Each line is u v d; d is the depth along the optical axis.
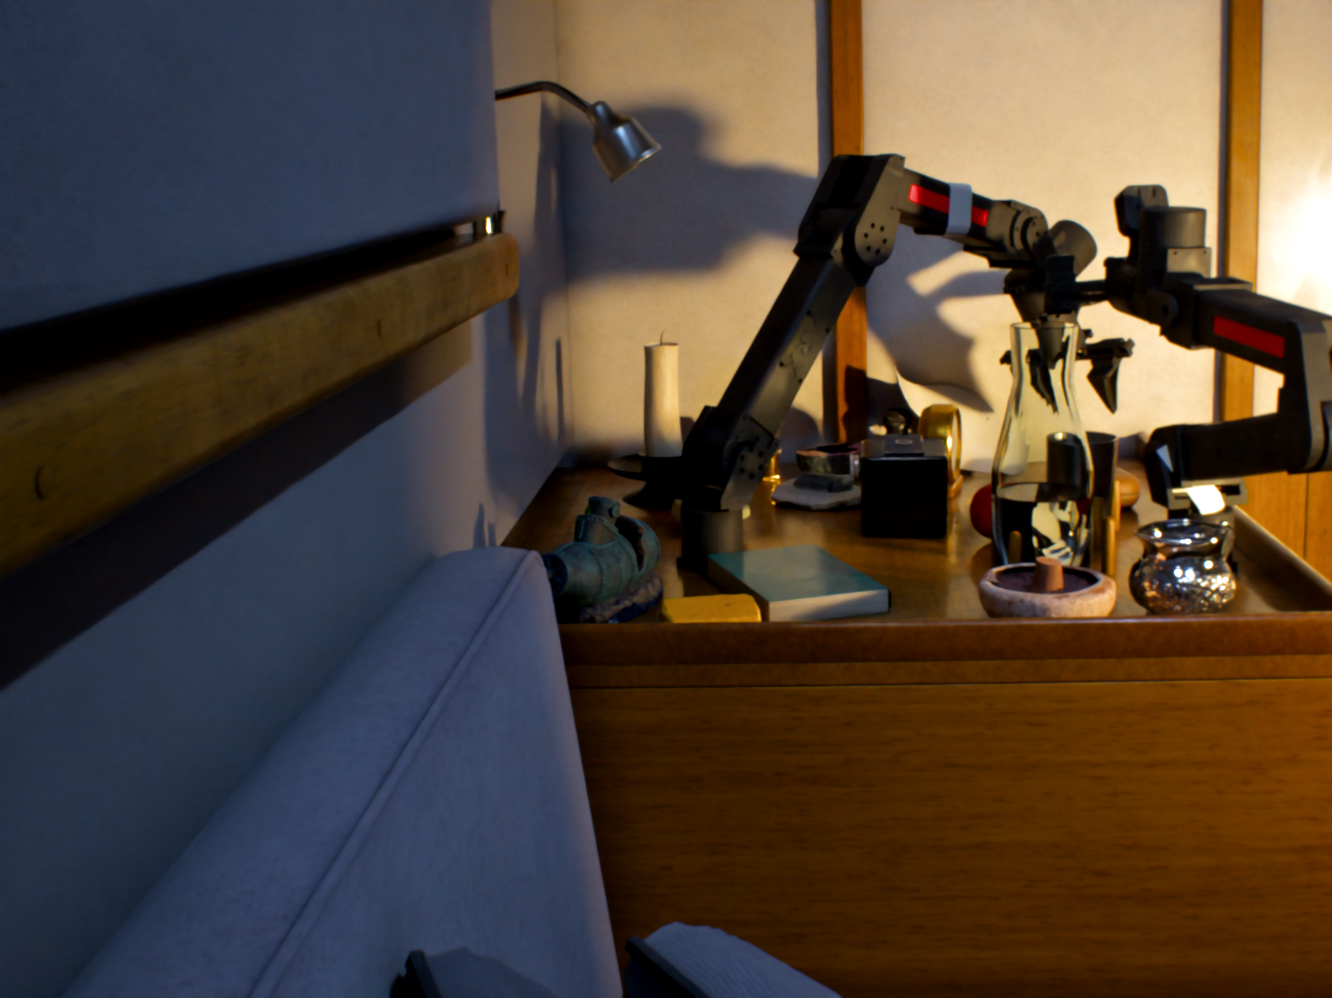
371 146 0.932
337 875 0.693
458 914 0.854
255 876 0.684
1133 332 2.071
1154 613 1.390
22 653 0.591
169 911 0.661
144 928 0.649
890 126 2.041
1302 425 1.265
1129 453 2.100
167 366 0.595
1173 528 1.417
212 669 0.788
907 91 2.031
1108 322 2.070
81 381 0.527
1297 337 1.264
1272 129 2.012
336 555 1.010
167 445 0.591
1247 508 2.100
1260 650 1.282
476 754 0.945
